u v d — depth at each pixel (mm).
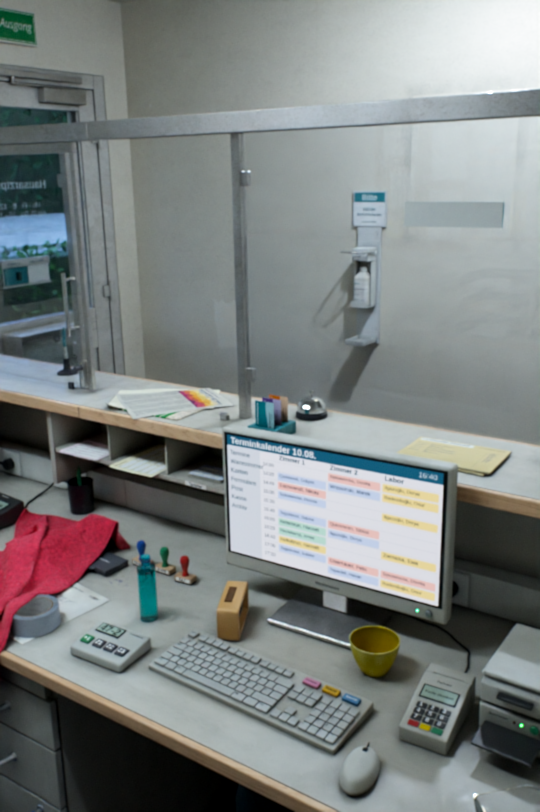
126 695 1565
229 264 4209
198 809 2208
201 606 1879
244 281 1982
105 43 4159
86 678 1621
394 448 1835
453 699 1451
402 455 1620
